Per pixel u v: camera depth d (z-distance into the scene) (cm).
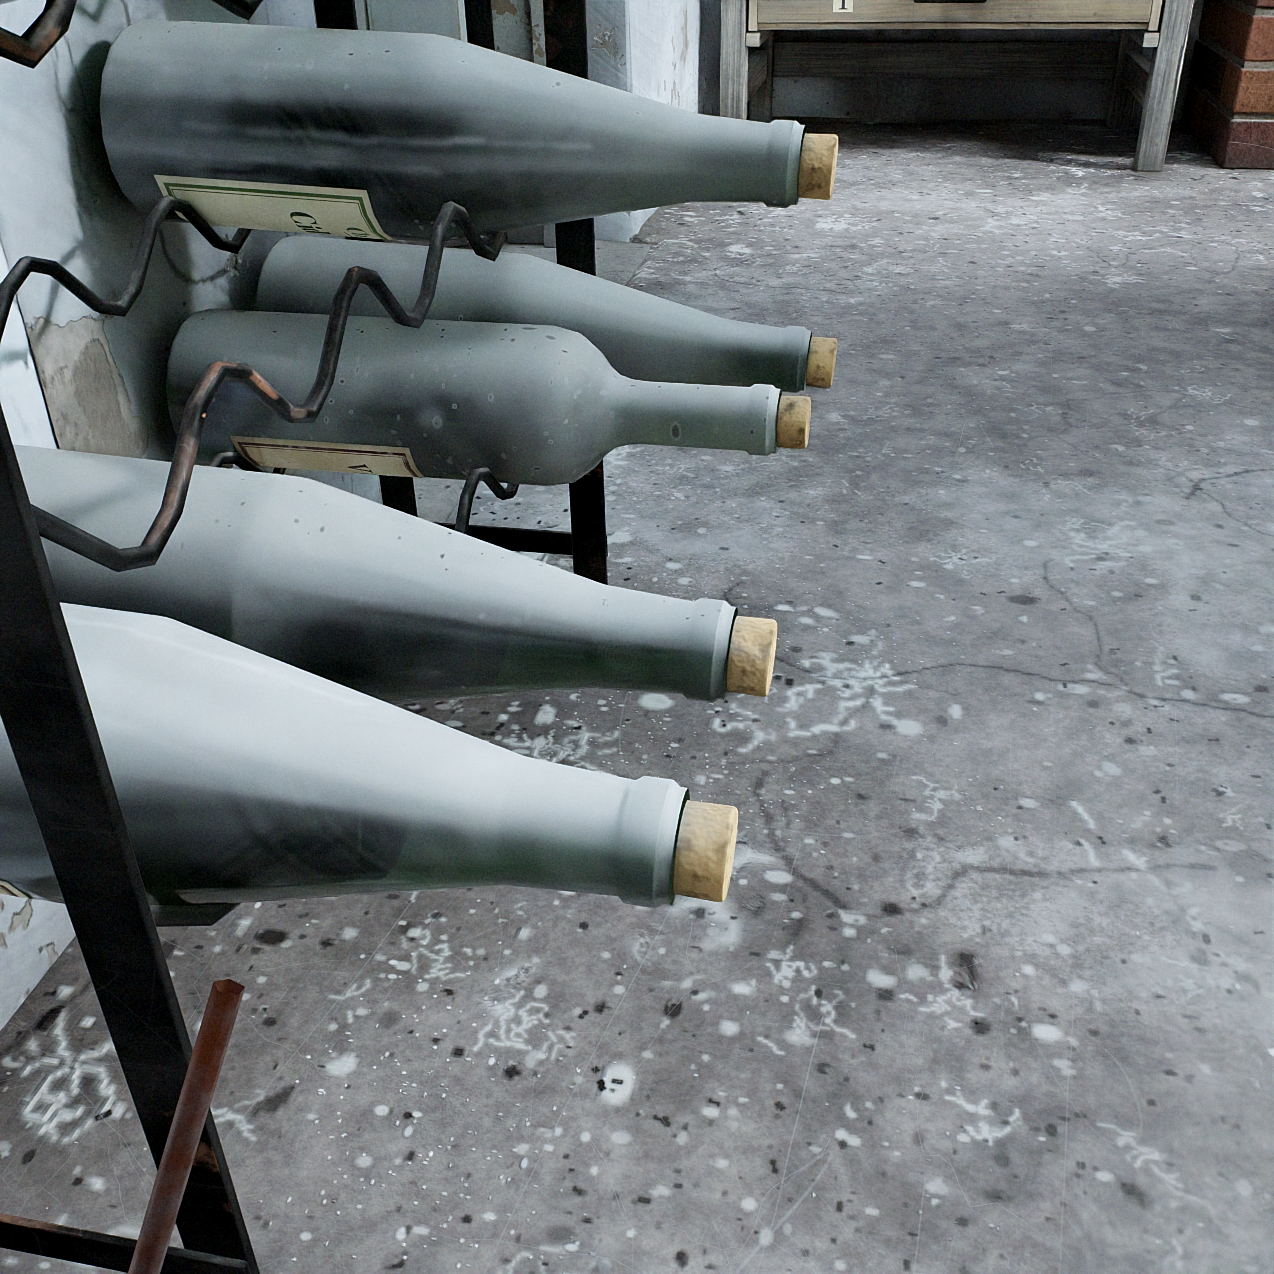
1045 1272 43.8
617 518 95.5
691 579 87.1
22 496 25.5
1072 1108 49.5
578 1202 46.6
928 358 124.9
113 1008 33.3
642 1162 47.9
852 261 156.9
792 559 89.4
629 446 107.4
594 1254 44.8
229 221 55.7
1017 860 61.9
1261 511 94.2
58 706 28.0
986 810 65.3
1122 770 67.9
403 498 81.2
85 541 28.9
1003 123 237.3
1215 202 179.7
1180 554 88.7
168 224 61.3
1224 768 67.8
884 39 235.2
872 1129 48.9
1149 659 77.3
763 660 40.2
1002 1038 52.5
